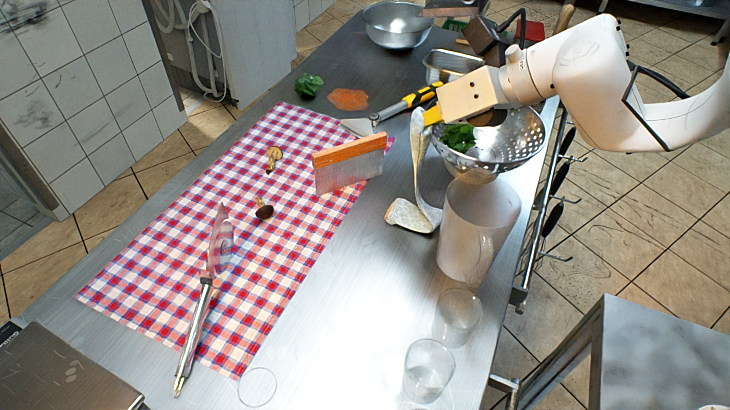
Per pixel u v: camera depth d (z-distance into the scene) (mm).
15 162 1652
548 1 3773
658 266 1876
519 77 570
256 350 643
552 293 1764
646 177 2264
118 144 2065
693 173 2299
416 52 1273
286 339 658
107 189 2069
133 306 685
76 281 713
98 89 1873
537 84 562
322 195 863
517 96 583
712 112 411
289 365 631
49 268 1760
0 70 1504
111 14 1812
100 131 1951
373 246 784
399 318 688
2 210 1961
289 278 729
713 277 1847
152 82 2129
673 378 700
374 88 1135
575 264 1867
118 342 645
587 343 875
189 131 2387
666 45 3288
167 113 2288
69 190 1907
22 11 1505
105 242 768
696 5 3316
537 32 2676
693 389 689
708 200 2164
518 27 2714
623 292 1780
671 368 711
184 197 847
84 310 678
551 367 982
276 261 752
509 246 795
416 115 689
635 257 1905
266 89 2675
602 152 2391
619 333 751
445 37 1344
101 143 1977
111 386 540
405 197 870
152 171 2163
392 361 640
